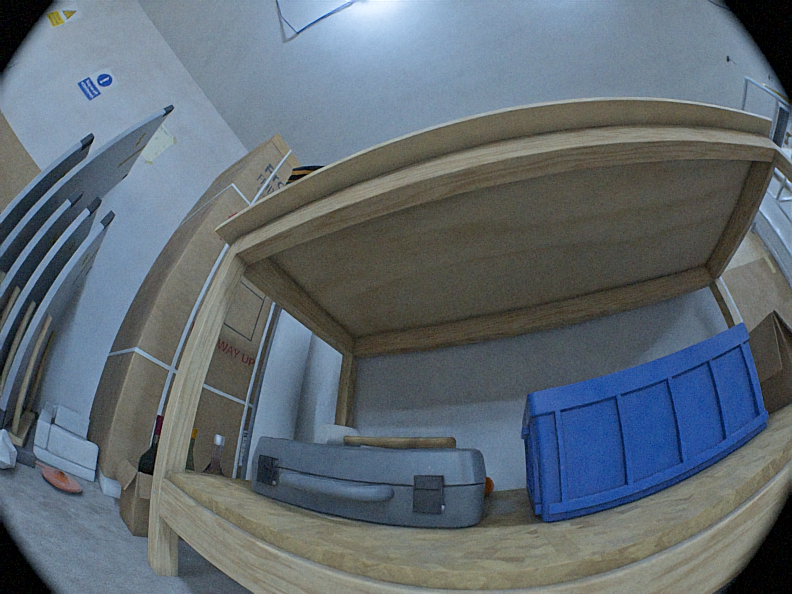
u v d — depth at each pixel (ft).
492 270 2.131
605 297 2.191
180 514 0.692
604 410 0.771
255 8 2.929
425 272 2.205
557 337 2.504
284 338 3.140
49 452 0.663
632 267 1.899
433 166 1.303
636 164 1.114
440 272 2.194
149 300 2.272
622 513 0.454
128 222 3.033
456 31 3.595
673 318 1.871
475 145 1.283
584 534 0.425
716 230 1.233
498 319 2.623
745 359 0.405
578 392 0.853
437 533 0.746
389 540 0.667
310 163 6.573
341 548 0.552
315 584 0.435
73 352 1.896
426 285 2.347
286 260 2.152
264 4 2.894
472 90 4.724
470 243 1.904
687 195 1.120
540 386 2.321
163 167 3.689
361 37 3.846
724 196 0.930
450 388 2.722
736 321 1.142
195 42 3.221
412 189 1.317
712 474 0.285
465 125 1.193
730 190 0.850
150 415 1.713
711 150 0.613
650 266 1.845
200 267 2.667
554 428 0.842
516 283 2.248
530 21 3.019
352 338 3.194
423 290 2.409
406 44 3.967
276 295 2.181
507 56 3.872
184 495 0.756
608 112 0.919
